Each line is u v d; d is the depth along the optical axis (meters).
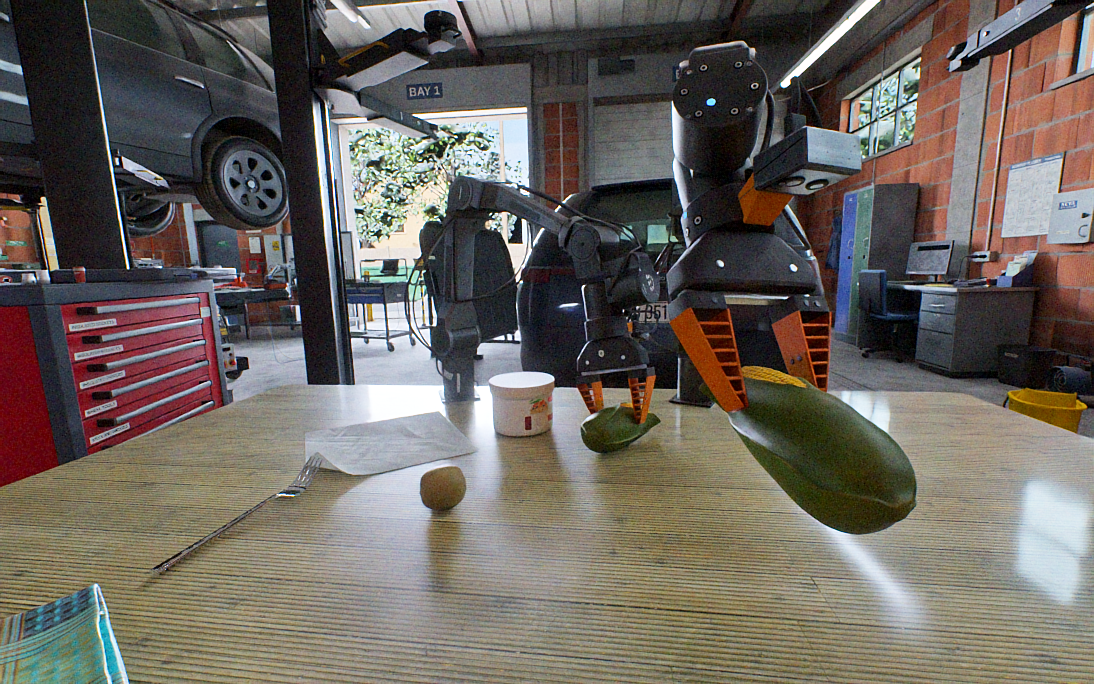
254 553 0.429
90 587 0.360
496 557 0.414
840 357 4.712
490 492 0.535
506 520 0.474
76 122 2.328
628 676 0.290
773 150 0.277
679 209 0.604
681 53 7.090
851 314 5.400
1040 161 3.591
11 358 1.139
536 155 7.824
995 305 3.652
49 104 2.262
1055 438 0.651
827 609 0.342
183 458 0.658
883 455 0.219
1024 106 3.728
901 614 0.335
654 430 0.722
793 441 0.245
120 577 0.399
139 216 4.596
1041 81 3.586
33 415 1.164
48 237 5.204
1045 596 0.350
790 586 0.367
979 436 0.665
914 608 0.341
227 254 8.850
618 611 0.345
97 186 2.399
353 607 0.356
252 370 4.803
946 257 4.305
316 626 0.338
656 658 0.303
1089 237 3.177
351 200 8.460
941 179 4.618
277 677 0.296
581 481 0.556
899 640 0.313
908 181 5.100
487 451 0.655
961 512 0.468
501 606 0.353
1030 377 3.408
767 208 0.309
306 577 0.393
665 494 0.520
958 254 4.388
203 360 1.686
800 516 0.468
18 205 3.890
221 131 4.085
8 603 0.370
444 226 0.799
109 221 2.442
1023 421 0.721
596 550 0.420
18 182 3.760
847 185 6.315
